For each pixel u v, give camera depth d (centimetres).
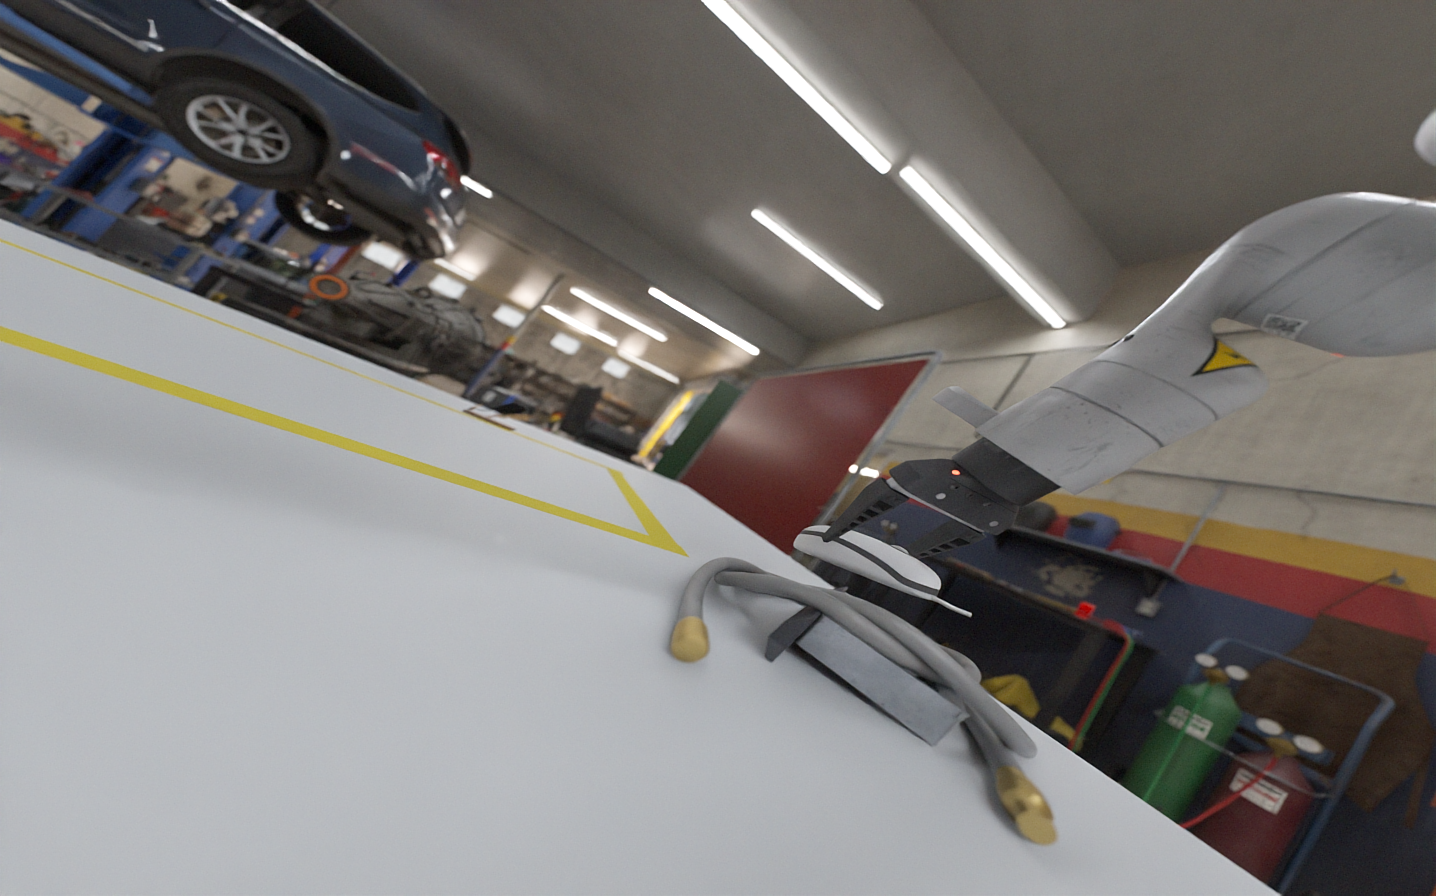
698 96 382.5
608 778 10.7
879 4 245.4
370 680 10.6
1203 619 207.7
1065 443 21.8
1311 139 239.5
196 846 6.4
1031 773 22.1
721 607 27.6
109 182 395.1
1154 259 352.9
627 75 392.4
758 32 247.5
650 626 20.4
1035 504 280.1
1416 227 16.1
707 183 496.1
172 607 10.3
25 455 13.5
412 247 473.7
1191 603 214.2
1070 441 21.7
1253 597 199.8
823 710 19.3
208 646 9.7
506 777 9.5
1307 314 18.5
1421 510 179.1
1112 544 255.0
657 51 355.5
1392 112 216.6
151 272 277.7
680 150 460.6
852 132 280.3
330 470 22.8
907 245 458.7
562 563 23.6
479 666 12.7
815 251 538.7
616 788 10.5
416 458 32.2
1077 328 371.7
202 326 49.4
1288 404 232.7
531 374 1384.7
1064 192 328.9
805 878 10.2
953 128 280.3
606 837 9.1
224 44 265.1
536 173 611.4
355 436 31.2
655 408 1618.7
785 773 13.8
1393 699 157.3
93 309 35.8
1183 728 162.9
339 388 47.1
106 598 9.8
